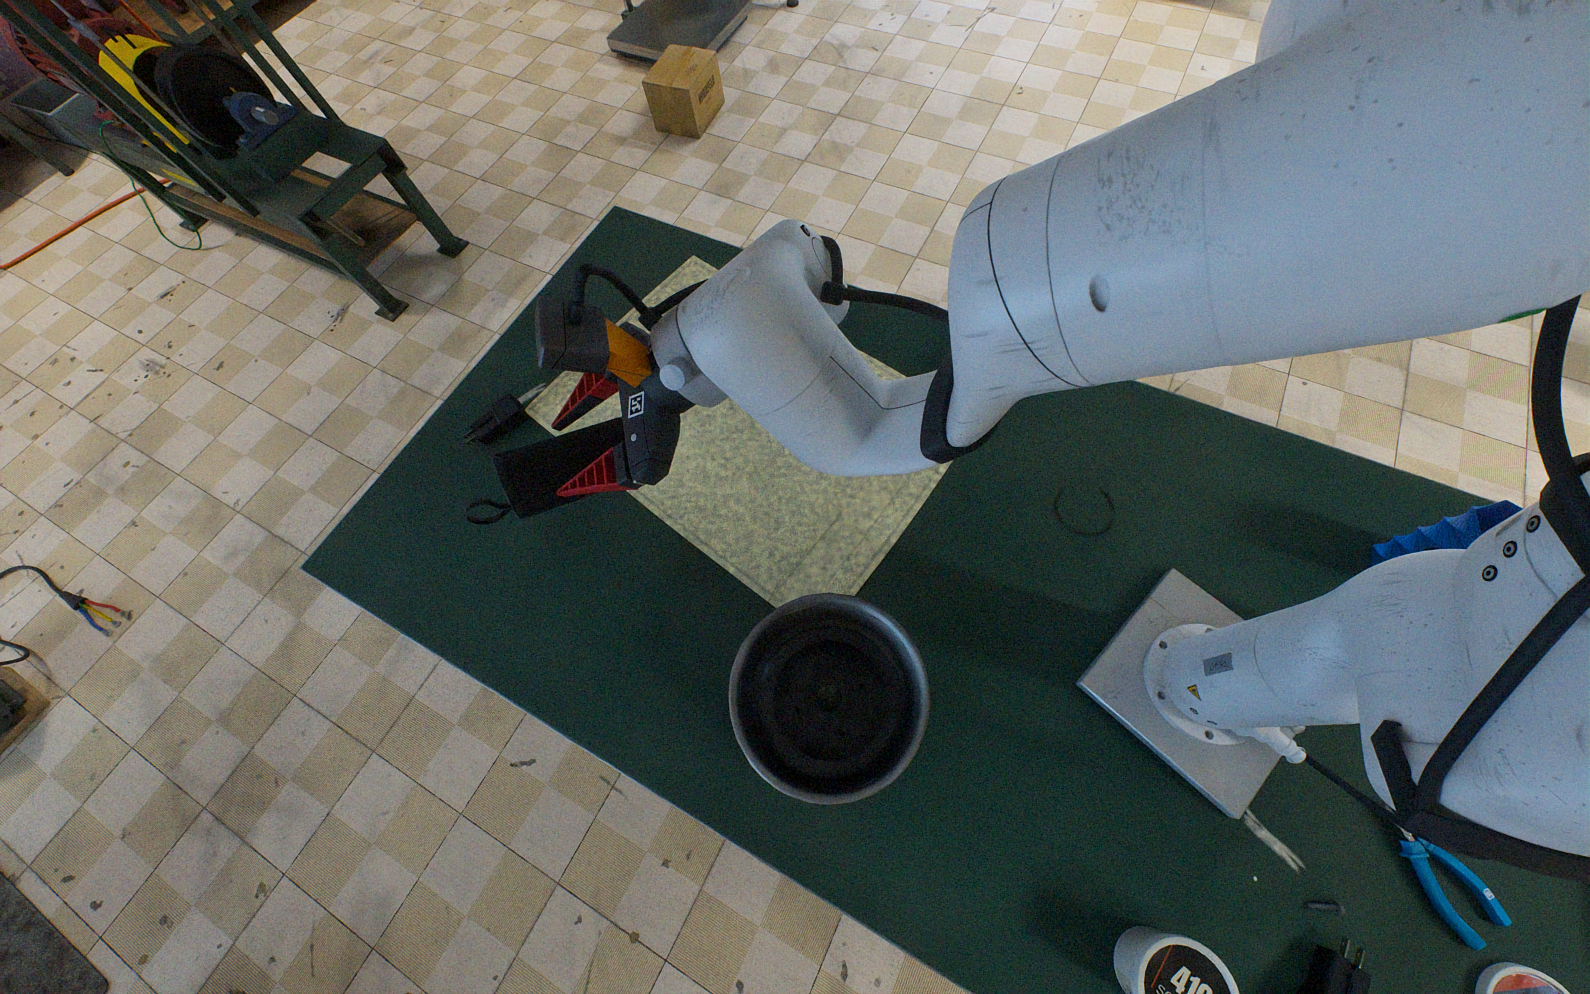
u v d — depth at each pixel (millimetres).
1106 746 597
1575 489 213
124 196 2369
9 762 1467
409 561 738
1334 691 412
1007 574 678
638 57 2506
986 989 523
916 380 340
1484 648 265
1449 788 281
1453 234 123
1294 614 437
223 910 1298
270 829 1360
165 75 1503
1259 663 458
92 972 1259
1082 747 598
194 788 1410
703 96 2214
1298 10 161
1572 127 108
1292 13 164
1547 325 212
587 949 1221
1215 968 469
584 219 2144
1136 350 179
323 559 747
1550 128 109
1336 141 129
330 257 1779
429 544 746
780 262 300
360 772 1398
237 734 1456
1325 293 142
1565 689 233
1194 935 529
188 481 1783
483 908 1265
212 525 1712
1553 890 524
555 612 697
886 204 2067
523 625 693
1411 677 332
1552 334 211
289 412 1867
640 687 654
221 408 1893
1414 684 330
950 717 618
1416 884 533
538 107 2447
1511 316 136
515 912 1257
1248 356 170
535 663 673
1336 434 1584
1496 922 514
